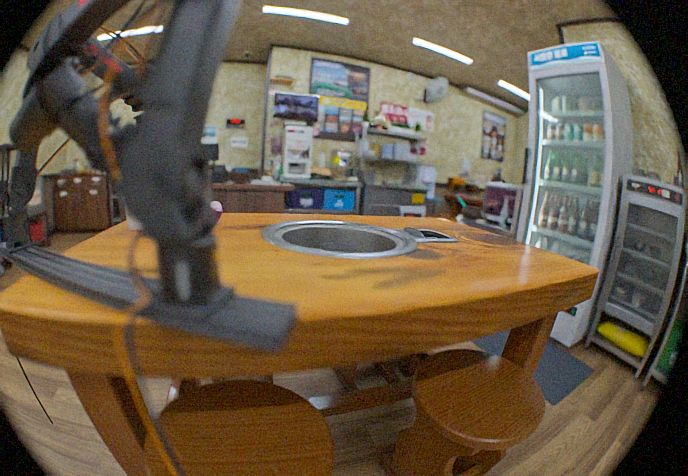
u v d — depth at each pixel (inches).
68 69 6.89
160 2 5.87
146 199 7.40
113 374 9.53
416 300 13.22
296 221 31.23
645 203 33.08
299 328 11.46
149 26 84.24
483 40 89.52
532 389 19.32
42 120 7.05
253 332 8.48
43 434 17.76
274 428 16.41
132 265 7.77
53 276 10.05
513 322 16.10
